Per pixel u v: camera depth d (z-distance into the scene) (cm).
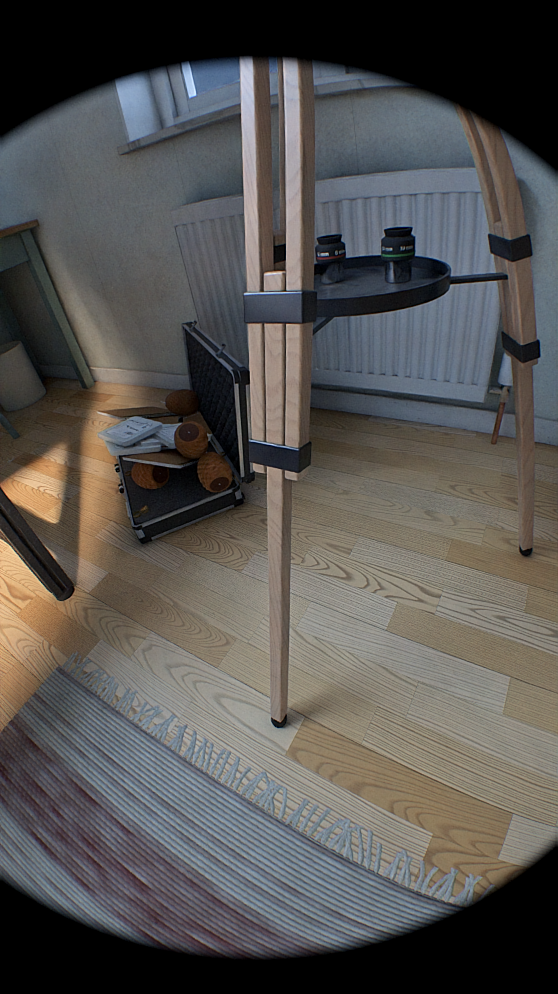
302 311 30.0
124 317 152.9
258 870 45.7
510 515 82.7
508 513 83.2
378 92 66.9
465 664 61.6
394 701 59.6
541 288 77.4
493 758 50.6
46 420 166.4
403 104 66.6
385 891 41.3
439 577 74.8
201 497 95.8
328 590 77.3
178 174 102.6
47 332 187.8
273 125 82.5
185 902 43.6
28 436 157.8
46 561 80.5
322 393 126.4
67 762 59.9
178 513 94.9
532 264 75.4
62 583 86.2
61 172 120.1
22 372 177.1
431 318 87.4
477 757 51.2
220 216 96.8
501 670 59.5
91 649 76.5
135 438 97.1
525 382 50.2
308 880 43.9
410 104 65.9
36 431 159.8
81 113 100.3
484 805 46.5
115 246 131.4
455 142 67.3
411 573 76.7
